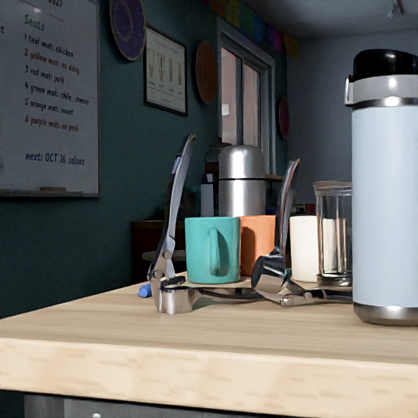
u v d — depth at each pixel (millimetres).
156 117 4043
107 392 567
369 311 641
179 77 4376
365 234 644
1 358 601
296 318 688
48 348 585
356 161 655
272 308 754
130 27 3714
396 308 628
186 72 4457
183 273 1139
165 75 4167
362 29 6668
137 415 622
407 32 6705
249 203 1179
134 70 3775
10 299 2719
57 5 3031
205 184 3663
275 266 747
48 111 2957
